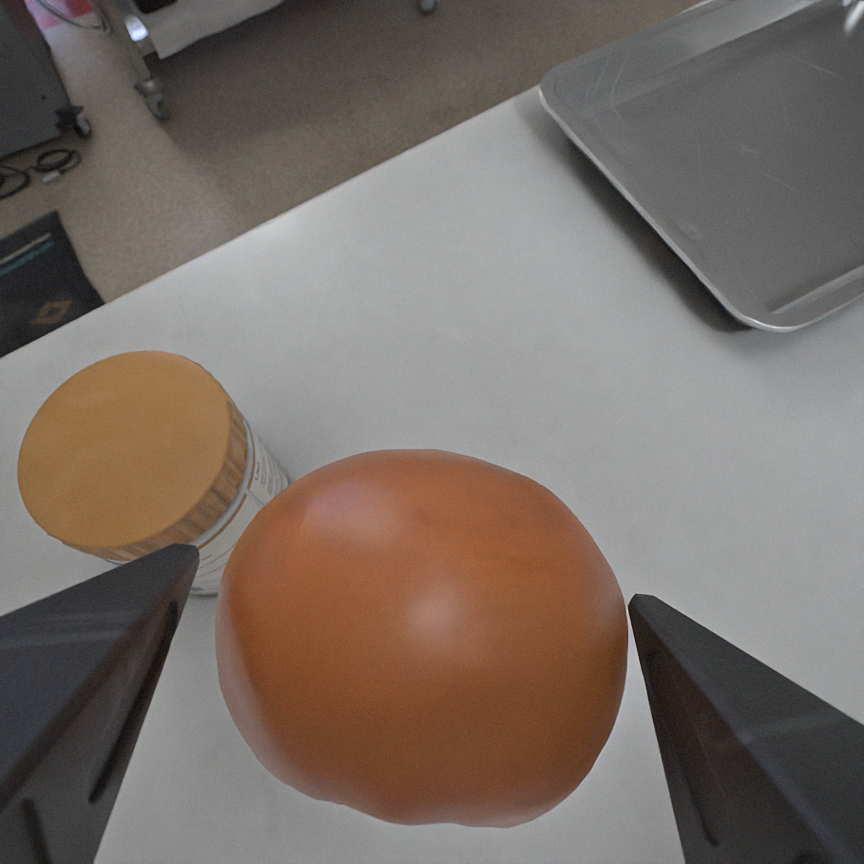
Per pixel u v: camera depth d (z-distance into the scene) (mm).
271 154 1504
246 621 77
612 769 234
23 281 1370
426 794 70
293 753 73
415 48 1644
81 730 57
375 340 319
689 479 280
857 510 271
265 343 322
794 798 58
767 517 271
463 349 314
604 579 85
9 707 54
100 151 1538
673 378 302
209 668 256
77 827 59
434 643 68
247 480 220
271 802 235
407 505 77
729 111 374
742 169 354
